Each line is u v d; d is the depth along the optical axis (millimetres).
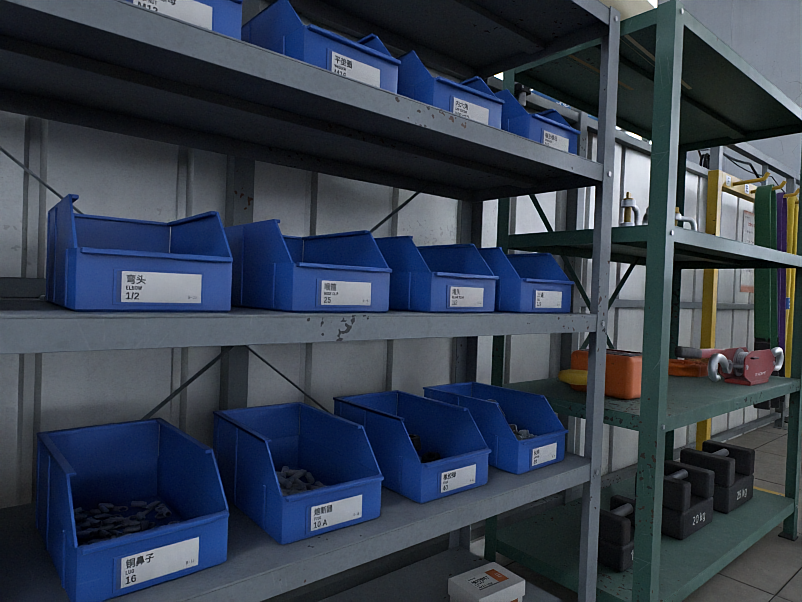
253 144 930
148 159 935
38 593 531
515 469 931
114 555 523
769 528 1526
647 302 1064
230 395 1003
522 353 1631
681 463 1550
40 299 704
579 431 1855
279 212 1098
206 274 571
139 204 928
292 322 598
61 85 688
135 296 527
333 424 833
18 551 611
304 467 902
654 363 1051
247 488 721
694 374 1650
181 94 664
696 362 1756
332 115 768
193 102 690
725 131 1761
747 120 1692
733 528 1462
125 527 669
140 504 727
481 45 1160
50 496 601
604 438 1959
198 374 886
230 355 1000
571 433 1745
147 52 580
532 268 1084
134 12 485
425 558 1354
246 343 564
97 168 886
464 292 825
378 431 864
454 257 947
